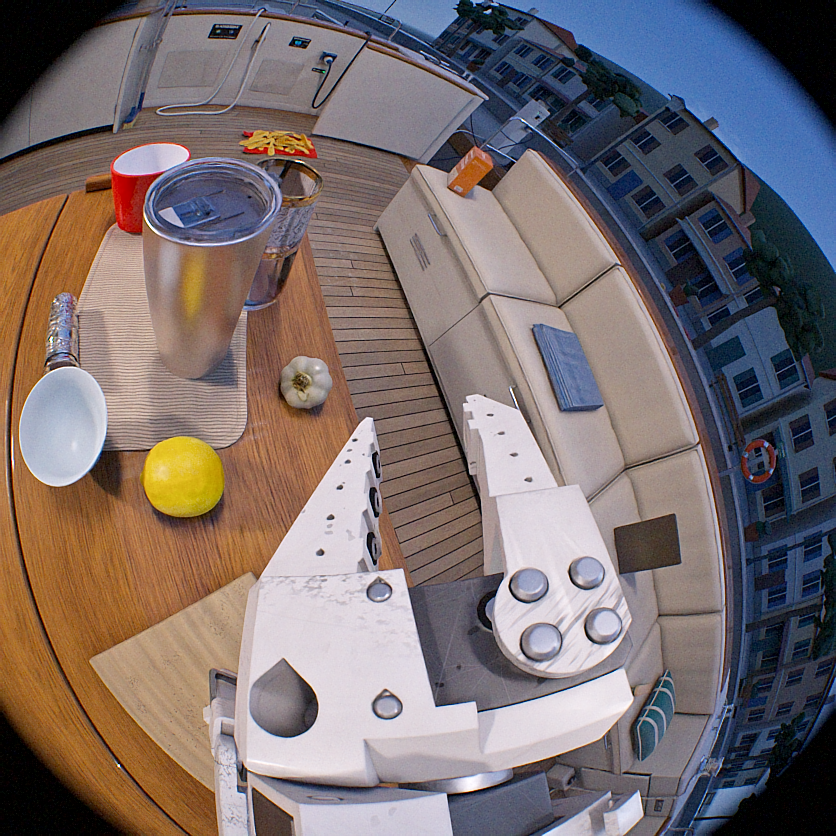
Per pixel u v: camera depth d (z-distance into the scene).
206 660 0.184
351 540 0.070
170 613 0.192
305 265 0.386
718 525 1.008
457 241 1.163
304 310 0.362
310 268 0.421
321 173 1.558
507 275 1.180
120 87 0.563
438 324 1.342
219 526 0.245
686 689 0.883
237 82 1.217
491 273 1.118
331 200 1.514
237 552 0.246
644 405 1.129
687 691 0.875
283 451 0.300
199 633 0.192
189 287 0.157
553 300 1.371
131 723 0.117
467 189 1.233
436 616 0.052
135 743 0.106
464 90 1.544
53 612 0.120
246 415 0.287
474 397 0.114
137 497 0.211
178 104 1.130
